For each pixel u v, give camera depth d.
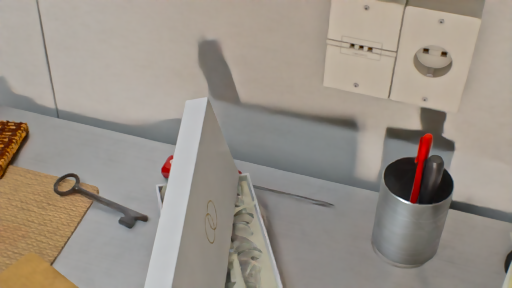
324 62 0.852
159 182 0.979
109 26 0.964
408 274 0.879
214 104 0.994
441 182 0.881
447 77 0.815
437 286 0.867
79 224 0.922
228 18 0.903
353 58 0.835
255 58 0.928
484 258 0.899
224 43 0.928
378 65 0.831
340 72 0.852
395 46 0.810
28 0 0.977
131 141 1.035
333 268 0.883
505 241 0.920
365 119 0.936
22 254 0.882
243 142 1.021
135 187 0.971
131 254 0.890
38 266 0.868
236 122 1.002
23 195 0.951
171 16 0.926
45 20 0.990
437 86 0.826
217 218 0.794
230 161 0.875
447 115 0.897
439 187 0.887
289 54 0.909
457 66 0.803
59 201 0.945
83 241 0.903
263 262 0.836
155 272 0.658
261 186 0.978
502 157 0.911
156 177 0.985
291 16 0.875
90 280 0.861
